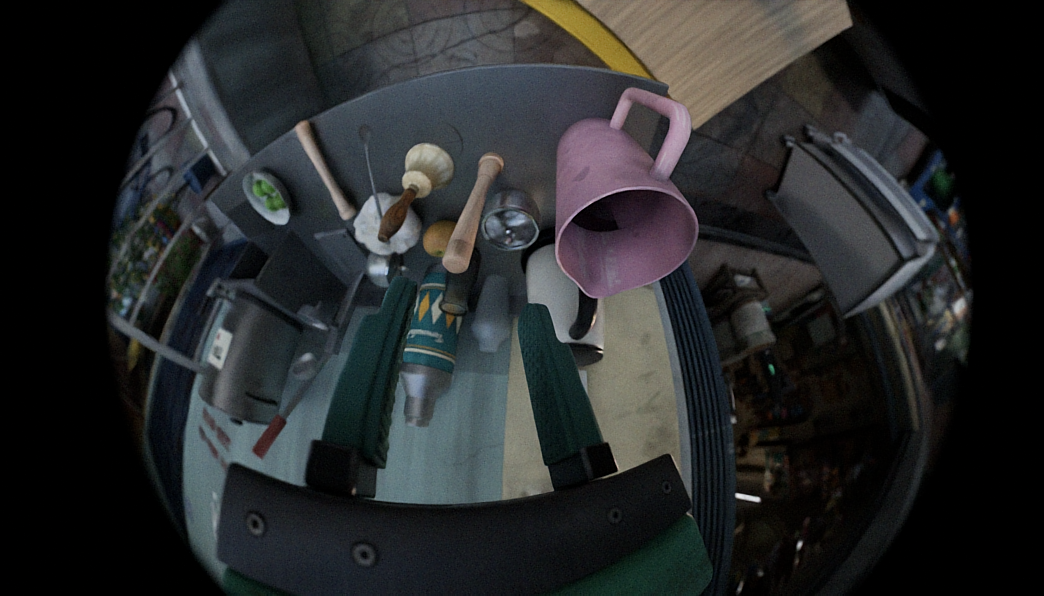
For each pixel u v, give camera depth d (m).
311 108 0.470
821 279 1.483
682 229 0.168
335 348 0.390
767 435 2.294
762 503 1.414
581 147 0.178
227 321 0.218
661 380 0.522
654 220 0.215
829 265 0.504
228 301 0.227
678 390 0.532
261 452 0.144
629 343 0.578
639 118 0.214
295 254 0.370
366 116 0.194
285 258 0.339
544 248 0.388
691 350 0.774
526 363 0.098
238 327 0.236
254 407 0.226
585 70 0.171
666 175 0.119
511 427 0.464
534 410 0.083
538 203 0.347
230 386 0.181
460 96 0.198
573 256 0.219
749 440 2.668
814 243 0.584
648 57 0.227
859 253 0.316
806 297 1.777
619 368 0.542
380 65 0.478
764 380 2.709
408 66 0.516
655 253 0.208
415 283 0.086
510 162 0.284
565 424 0.064
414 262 0.483
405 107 0.198
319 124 0.179
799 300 1.904
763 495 1.593
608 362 0.551
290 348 0.381
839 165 0.346
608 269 0.240
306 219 0.332
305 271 0.409
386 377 0.052
